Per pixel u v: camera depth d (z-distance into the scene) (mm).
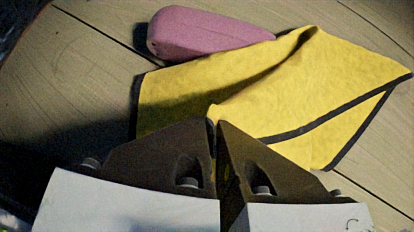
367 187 187
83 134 199
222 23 178
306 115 184
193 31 178
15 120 200
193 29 178
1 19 1252
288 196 64
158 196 52
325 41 212
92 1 255
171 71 189
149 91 197
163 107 191
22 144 192
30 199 164
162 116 193
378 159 195
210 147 108
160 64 223
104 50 229
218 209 53
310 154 181
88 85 215
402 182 187
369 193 190
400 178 188
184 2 250
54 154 191
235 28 177
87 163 57
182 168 72
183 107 185
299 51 183
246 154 87
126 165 62
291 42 193
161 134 87
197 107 182
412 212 174
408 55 240
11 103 207
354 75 220
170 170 65
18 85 215
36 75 219
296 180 74
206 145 87
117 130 201
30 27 246
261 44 168
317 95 199
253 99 134
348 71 221
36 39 238
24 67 223
